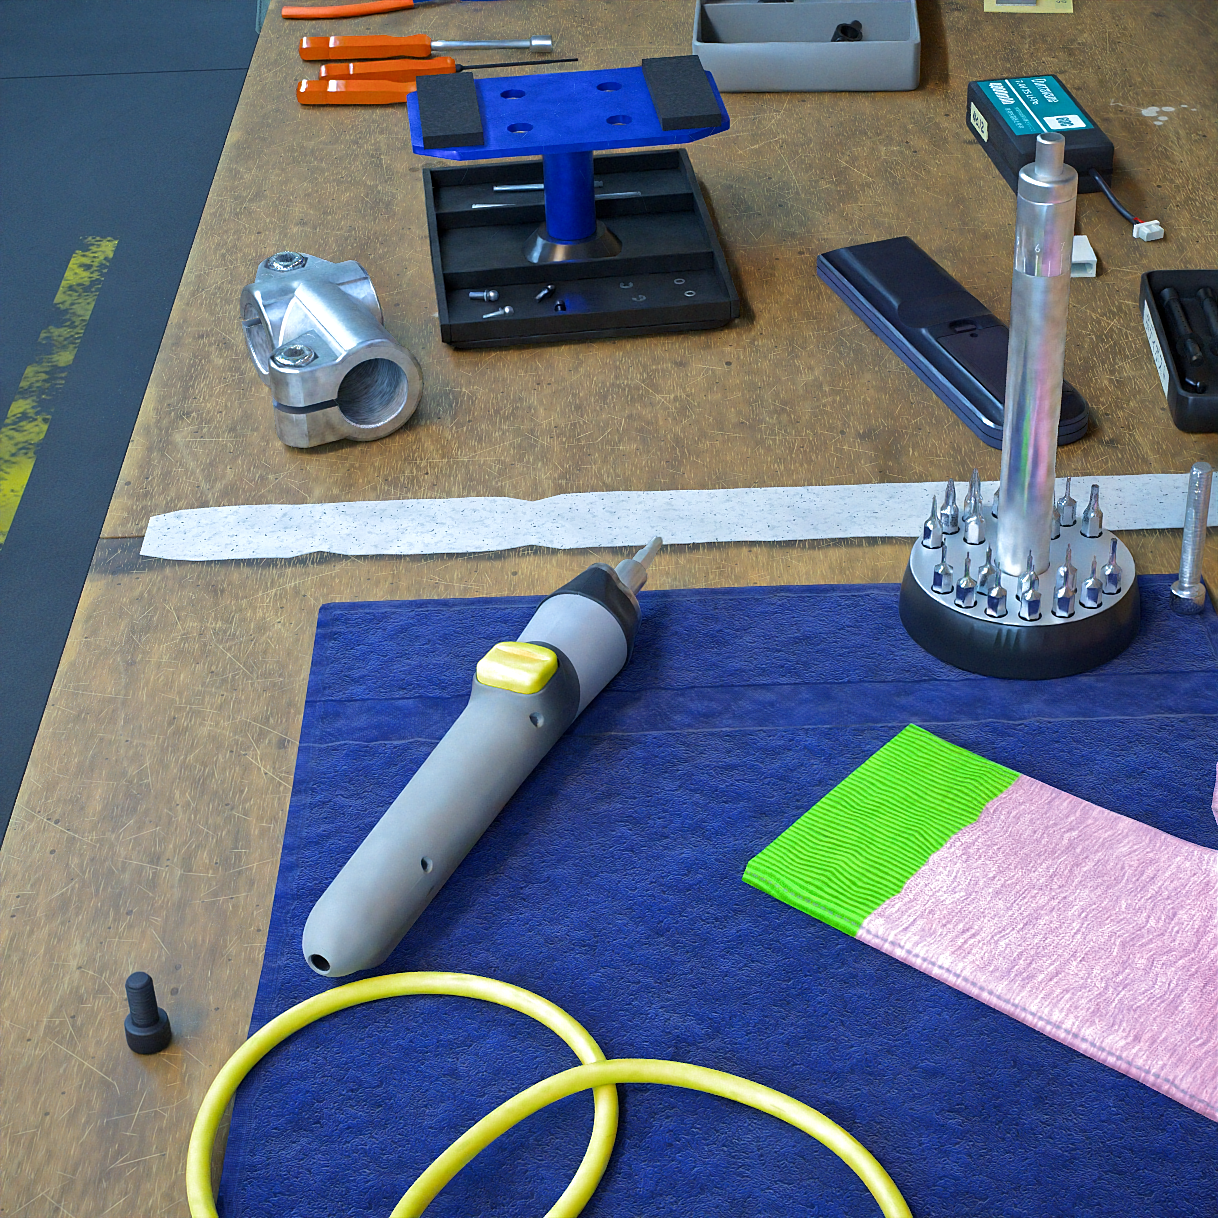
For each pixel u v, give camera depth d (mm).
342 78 1310
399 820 731
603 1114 657
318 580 905
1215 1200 632
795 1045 685
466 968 717
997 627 821
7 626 2268
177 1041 702
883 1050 682
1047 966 697
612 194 1163
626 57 1340
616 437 987
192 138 3238
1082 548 857
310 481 967
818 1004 699
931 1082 671
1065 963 698
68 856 775
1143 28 1349
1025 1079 671
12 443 2559
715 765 795
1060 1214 630
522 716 775
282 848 767
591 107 1082
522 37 1372
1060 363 800
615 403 1011
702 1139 657
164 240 2971
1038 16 1370
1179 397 965
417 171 1219
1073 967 697
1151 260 1105
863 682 831
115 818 790
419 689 837
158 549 927
